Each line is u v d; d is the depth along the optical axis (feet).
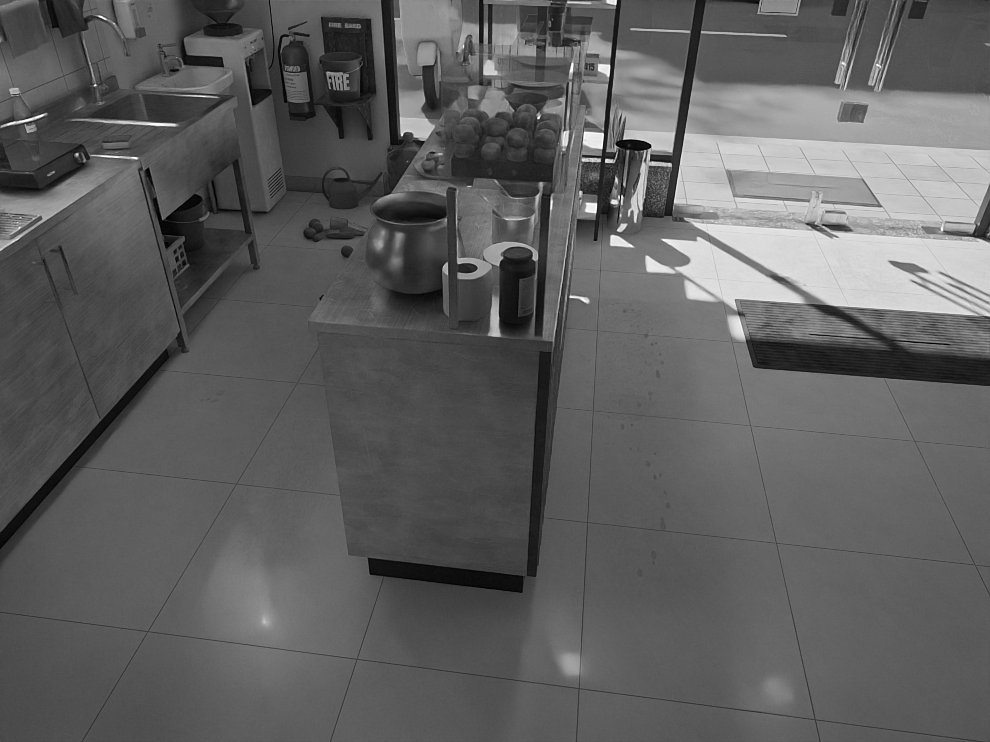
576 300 12.099
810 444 9.276
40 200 7.960
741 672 6.709
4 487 7.393
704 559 7.761
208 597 7.285
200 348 10.811
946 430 9.537
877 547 7.928
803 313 11.823
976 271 13.133
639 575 7.580
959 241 14.124
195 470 8.736
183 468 8.761
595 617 7.162
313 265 12.954
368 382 6.074
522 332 5.717
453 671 6.675
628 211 13.896
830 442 9.312
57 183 8.352
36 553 7.697
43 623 7.018
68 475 8.638
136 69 11.935
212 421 9.470
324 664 6.713
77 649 6.800
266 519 8.126
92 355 8.557
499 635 6.984
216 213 14.641
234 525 8.049
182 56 13.208
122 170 8.720
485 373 5.868
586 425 9.514
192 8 13.388
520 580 7.277
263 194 14.409
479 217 7.445
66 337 8.094
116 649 6.806
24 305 7.440
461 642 6.918
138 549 7.760
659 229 14.366
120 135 9.437
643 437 9.338
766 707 6.440
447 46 19.854
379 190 15.384
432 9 19.400
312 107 14.217
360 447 6.487
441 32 19.556
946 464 9.011
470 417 6.136
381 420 6.283
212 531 7.975
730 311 11.886
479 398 6.014
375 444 6.444
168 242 11.216
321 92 14.411
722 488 8.620
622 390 10.132
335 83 13.449
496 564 7.096
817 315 11.779
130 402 9.762
